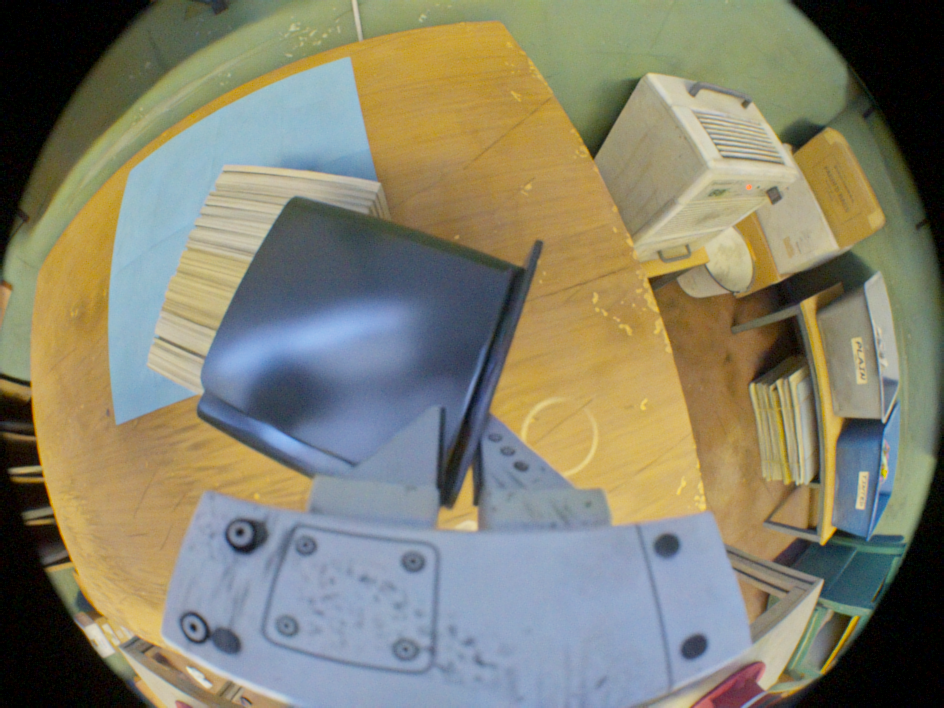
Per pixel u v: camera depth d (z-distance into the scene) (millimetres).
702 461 1227
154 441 283
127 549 256
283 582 51
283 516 63
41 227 215
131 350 292
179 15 133
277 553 56
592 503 83
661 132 514
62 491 243
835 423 816
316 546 59
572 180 345
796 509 1224
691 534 65
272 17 262
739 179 475
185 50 219
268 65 353
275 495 289
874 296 668
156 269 305
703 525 67
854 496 641
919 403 393
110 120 217
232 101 342
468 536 65
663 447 315
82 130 161
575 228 338
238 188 221
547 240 334
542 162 346
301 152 331
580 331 324
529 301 325
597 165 769
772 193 525
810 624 594
